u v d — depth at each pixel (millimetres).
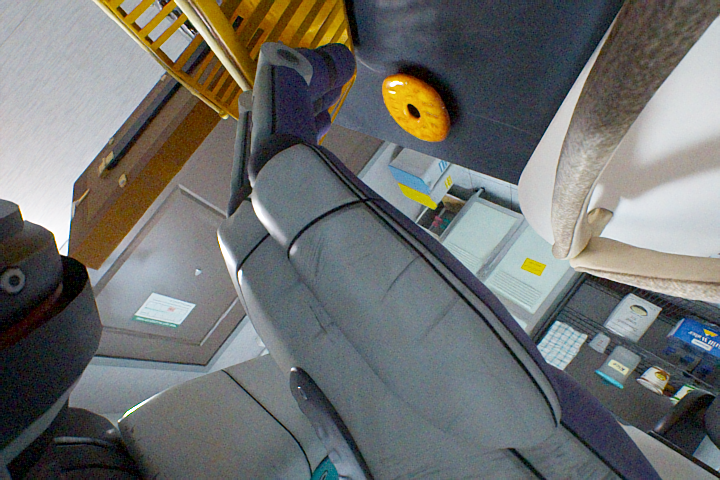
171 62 233
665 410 1521
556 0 93
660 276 79
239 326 1660
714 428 327
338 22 167
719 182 85
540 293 1569
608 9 86
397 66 171
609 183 110
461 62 138
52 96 797
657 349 1627
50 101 799
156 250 1174
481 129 167
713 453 1128
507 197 1908
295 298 54
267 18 212
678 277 74
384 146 1701
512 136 156
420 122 189
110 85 859
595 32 93
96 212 251
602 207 120
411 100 175
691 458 317
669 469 313
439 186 1719
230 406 94
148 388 1477
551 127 112
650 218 110
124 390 1393
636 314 1576
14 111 768
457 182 2202
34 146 821
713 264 70
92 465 69
